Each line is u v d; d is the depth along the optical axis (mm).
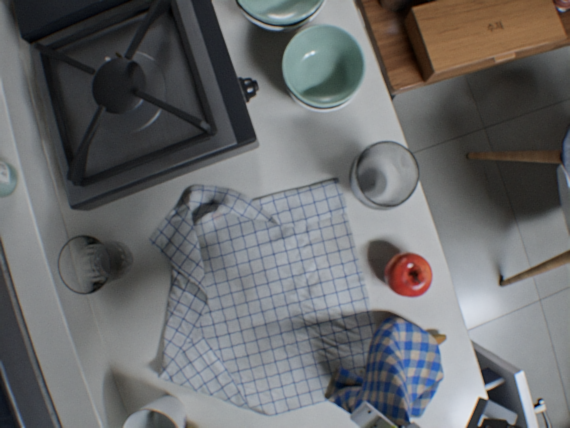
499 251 1525
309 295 693
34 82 708
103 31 635
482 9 741
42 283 607
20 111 656
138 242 699
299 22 692
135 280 697
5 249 609
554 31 740
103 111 586
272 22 628
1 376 67
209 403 691
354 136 704
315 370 691
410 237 699
